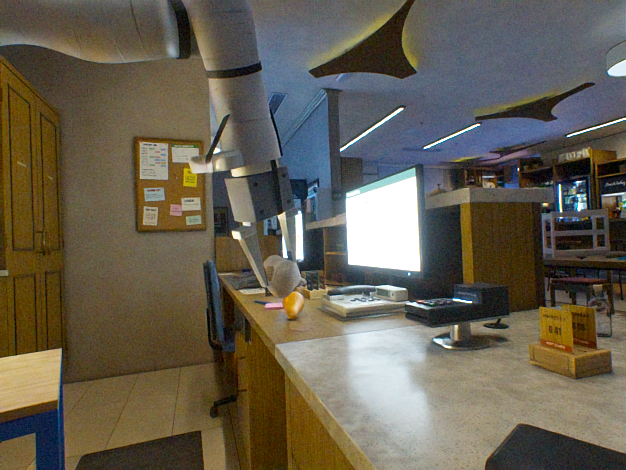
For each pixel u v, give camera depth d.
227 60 0.420
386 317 1.002
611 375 0.535
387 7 3.078
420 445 0.375
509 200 1.009
